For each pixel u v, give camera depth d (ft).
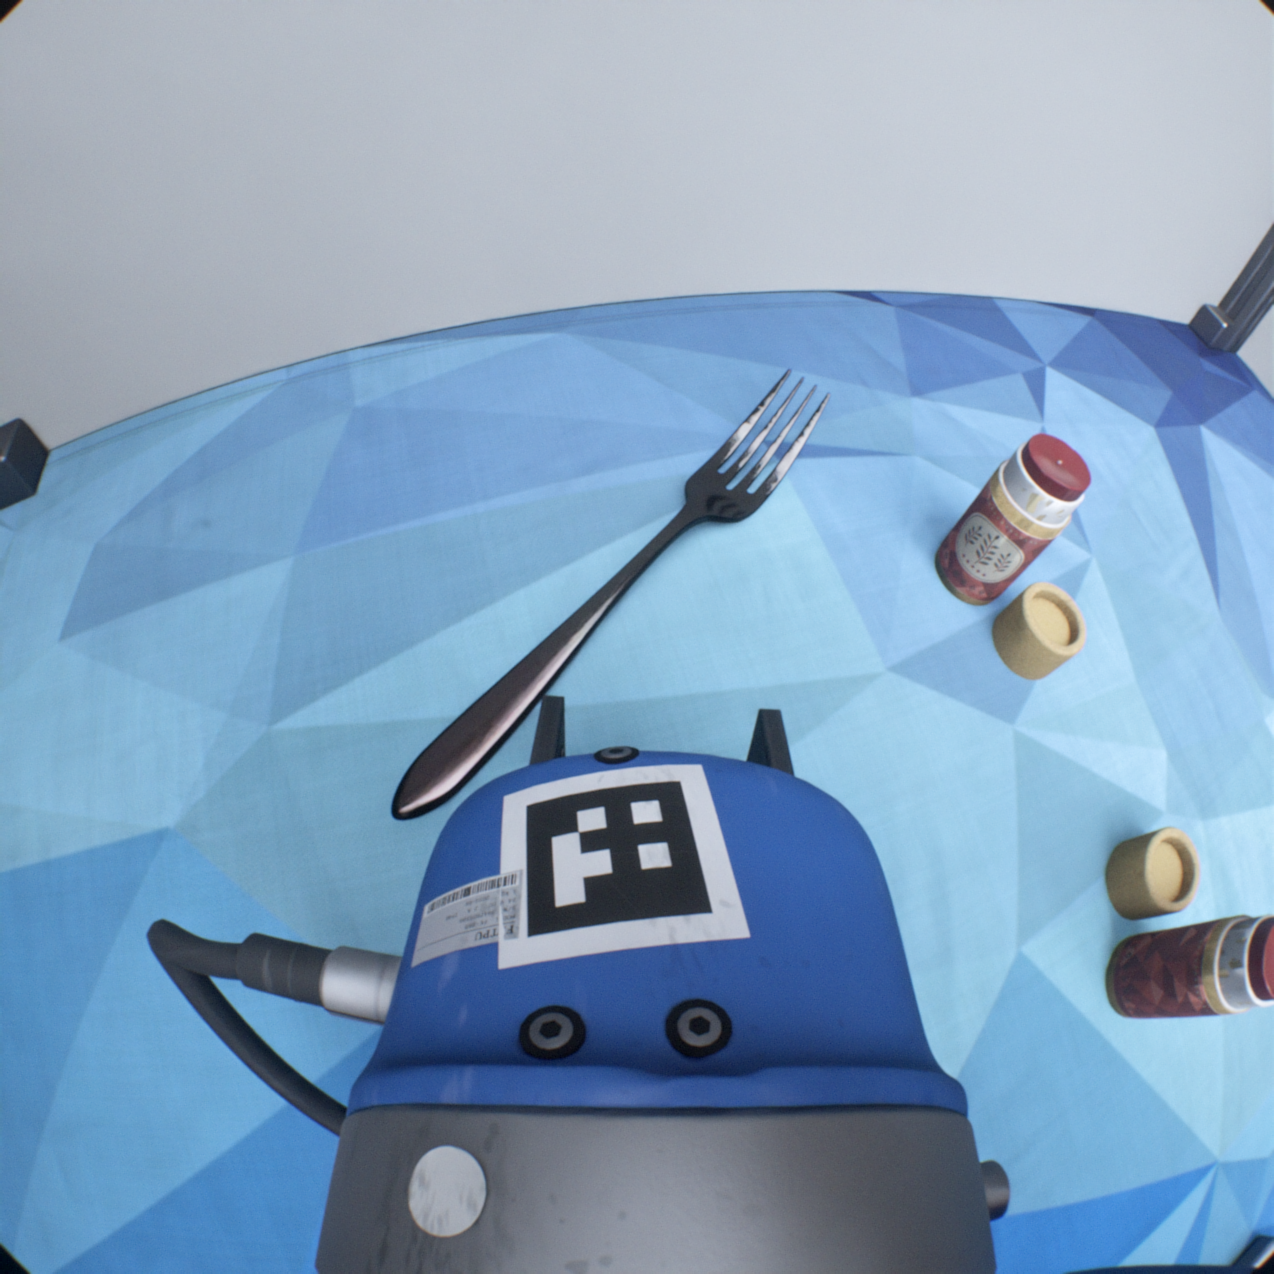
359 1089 0.170
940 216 0.821
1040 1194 0.372
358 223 0.622
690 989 0.199
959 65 0.574
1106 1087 0.421
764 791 0.287
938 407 0.817
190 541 0.622
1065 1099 0.419
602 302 0.849
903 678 0.614
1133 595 0.700
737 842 0.256
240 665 0.561
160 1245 0.285
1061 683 0.627
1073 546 0.725
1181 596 0.711
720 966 0.208
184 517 0.636
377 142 0.540
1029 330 0.970
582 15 0.472
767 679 0.602
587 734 0.563
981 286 0.976
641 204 0.719
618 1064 0.170
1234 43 0.444
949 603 0.661
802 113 0.634
